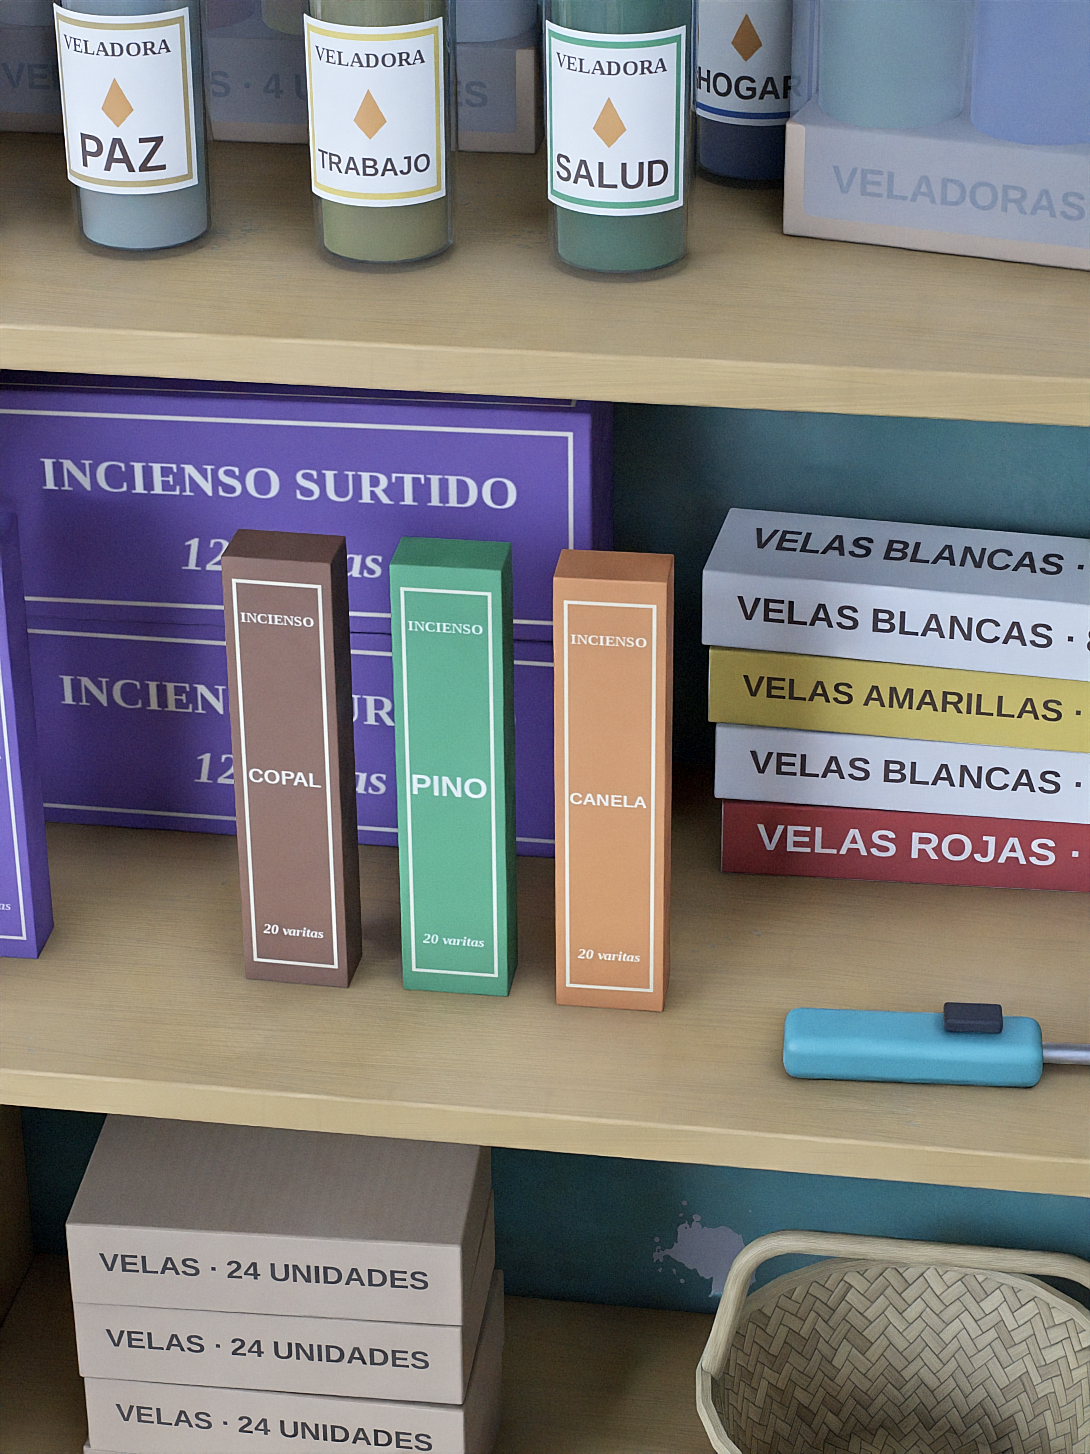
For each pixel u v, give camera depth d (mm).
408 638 1482
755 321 1336
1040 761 1608
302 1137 1738
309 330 1331
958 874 1645
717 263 1394
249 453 1593
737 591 1598
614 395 1313
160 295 1367
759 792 1640
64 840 1695
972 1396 1813
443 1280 1666
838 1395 1816
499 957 1553
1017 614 1571
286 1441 1727
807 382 1297
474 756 1505
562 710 1483
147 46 1359
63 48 1372
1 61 1538
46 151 1531
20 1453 1826
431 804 1520
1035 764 1609
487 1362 1767
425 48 1346
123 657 1659
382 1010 1554
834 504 1686
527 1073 1507
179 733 1674
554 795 1657
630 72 1330
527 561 1601
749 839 1650
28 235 1432
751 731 1626
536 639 1621
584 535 1591
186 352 1333
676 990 1567
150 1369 1717
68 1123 1944
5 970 1587
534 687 1630
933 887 1647
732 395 1305
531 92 1506
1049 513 1670
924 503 1678
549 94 1354
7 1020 1549
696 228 1432
